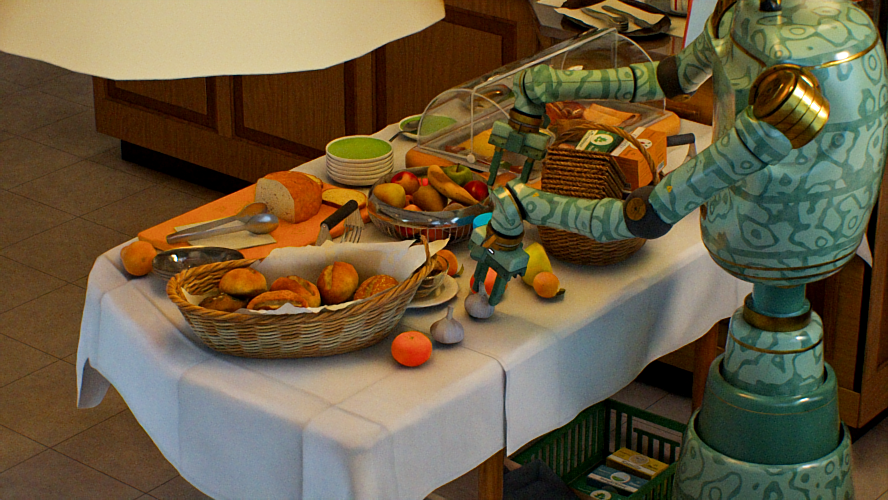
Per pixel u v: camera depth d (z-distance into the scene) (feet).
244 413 12.104
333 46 4.143
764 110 11.373
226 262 12.962
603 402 16.125
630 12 16.877
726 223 12.215
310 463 11.882
